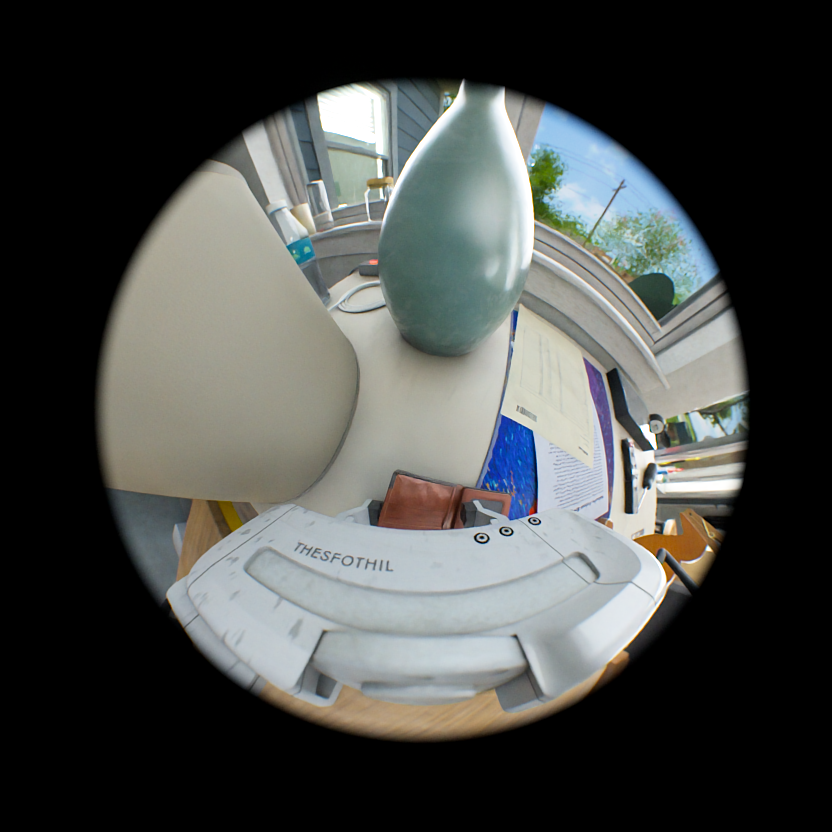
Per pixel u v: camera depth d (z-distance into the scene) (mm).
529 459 141
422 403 161
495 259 61
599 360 250
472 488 125
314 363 90
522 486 130
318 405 100
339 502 119
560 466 137
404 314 122
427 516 104
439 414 157
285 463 79
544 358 199
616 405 175
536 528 51
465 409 161
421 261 71
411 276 83
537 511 119
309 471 106
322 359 99
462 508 106
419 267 75
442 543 54
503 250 56
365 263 251
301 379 80
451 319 110
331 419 118
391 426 151
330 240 251
